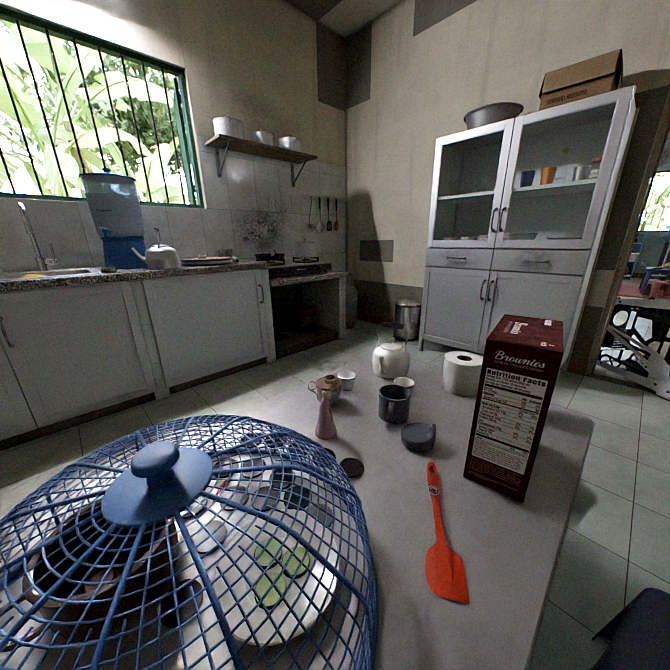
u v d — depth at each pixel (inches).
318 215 119.80
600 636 28.33
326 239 125.64
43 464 51.54
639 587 32.30
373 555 16.43
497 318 79.13
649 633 20.57
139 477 11.83
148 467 11.78
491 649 12.62
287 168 105.50
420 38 91.31
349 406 31.04
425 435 24.59
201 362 76.42
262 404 31.66
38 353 54.49
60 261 70.32
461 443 25.23
